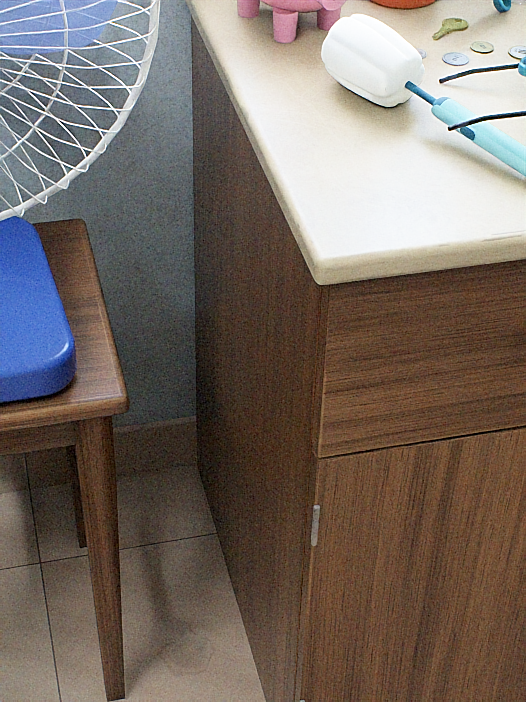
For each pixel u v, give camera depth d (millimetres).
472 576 1264
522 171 1032
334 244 966
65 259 1369
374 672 1327
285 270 1118
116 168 1513
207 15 1269
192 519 1757
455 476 1161
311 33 1243
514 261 1014
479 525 1215
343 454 1111
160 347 1703
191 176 1545
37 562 1691
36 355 1175
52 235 1404
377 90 1103
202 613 1632
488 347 1067
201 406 1717
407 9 1291
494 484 1182
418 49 1219
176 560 1700
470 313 1038
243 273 1306
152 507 1773
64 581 1667
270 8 1285
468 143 1087
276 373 1214
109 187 1527
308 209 1002
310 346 1066
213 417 1628
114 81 1442
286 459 1223
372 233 978
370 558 1206
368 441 1104
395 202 1013
